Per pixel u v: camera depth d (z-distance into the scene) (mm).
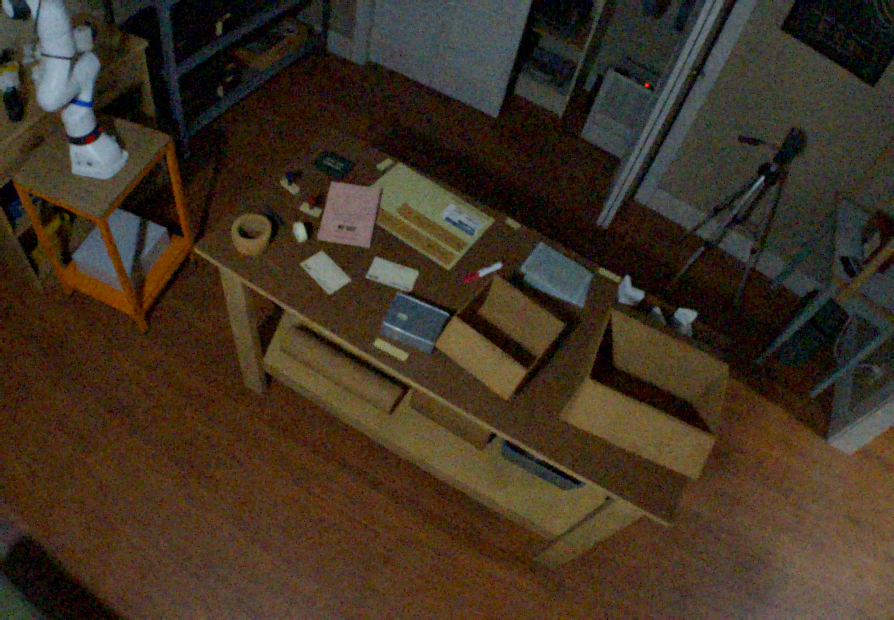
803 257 2915
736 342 2894
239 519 2015
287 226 1703
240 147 3038
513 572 2087
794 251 3034
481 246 1789
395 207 1813
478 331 1614
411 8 3234
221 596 1848
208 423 2194
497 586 2048
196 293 2503
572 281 1749
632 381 1611
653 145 2830
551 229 3088
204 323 2431
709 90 2677
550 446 1465
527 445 1456
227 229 1660
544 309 1534
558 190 3266
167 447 2105
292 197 1768
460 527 2154
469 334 1460
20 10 1339
